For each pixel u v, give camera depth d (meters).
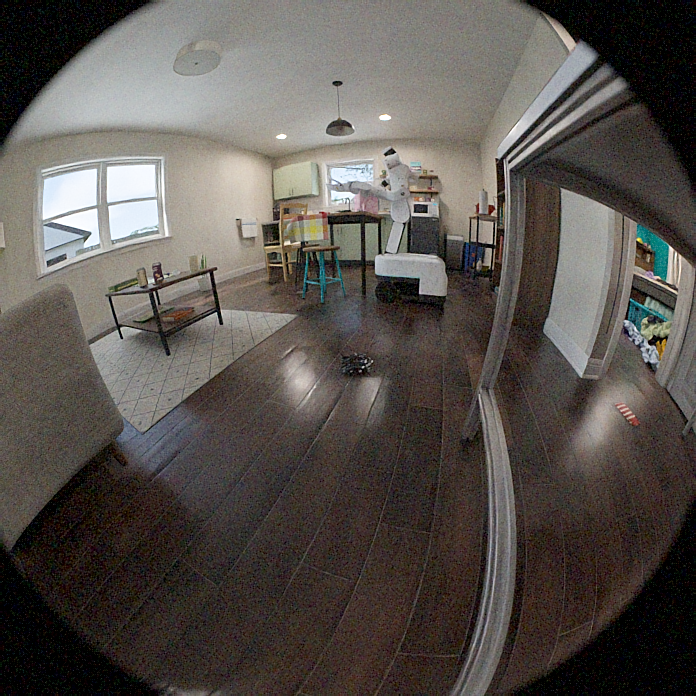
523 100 0.840
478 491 0.483
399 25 0.542
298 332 1.466
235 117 2.016
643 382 0.616
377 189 1.532
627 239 0.453
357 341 1.318
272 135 2.872
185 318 1.386
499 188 1.598
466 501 0.465
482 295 2.192
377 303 1.944
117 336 1.633
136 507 0.411
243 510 0.479
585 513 0.289
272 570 0.345
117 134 1.163
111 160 1.321
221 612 0.228
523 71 0.548
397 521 0.451
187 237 2.779
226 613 0.229
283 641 0.191
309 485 0.559
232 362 1.153
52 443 0.257
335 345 1.285
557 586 0.161
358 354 1.079
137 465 0.545
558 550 0.246
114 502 0.396
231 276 3.774
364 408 0.830
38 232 0.804
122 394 0.875
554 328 1.195
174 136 1.927
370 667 0.134
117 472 0.497
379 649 0.174
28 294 0.853
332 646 0.187
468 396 0.839
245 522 0.449
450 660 0.111
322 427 0.755
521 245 0.378
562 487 0.399
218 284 3.311
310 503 0.510
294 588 0.310
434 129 2.581
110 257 1.775
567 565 0.194
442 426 0.718
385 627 0.221
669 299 0.830
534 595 0.176
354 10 0.412
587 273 0.791
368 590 0.305
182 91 1.073
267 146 3.328
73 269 1.347
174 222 2.503
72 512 0.285
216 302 1.549
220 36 0.497
